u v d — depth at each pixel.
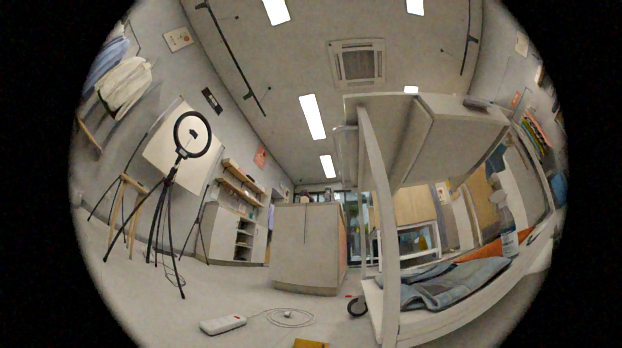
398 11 0.955
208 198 1.830
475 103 0.234
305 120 3.047
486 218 1.092
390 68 1.882
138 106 0.598
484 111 0.239
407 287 0.255
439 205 2.356
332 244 1.153
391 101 0.379
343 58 1.832
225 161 2.192
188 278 0.559
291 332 0.339
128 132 0.530
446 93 1.969
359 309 0.514
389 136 0.508
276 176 4.291
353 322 0.433
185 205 1.383
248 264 2.057
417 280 0.353
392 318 0.122
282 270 1.098
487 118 0.222
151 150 0.769
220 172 2.158
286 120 3.044
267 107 2.726
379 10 1.031
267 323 0.384
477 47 0.759
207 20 0.913
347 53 1.770
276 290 0.972
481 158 0.417
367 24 1.285
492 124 0.242
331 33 1.490
